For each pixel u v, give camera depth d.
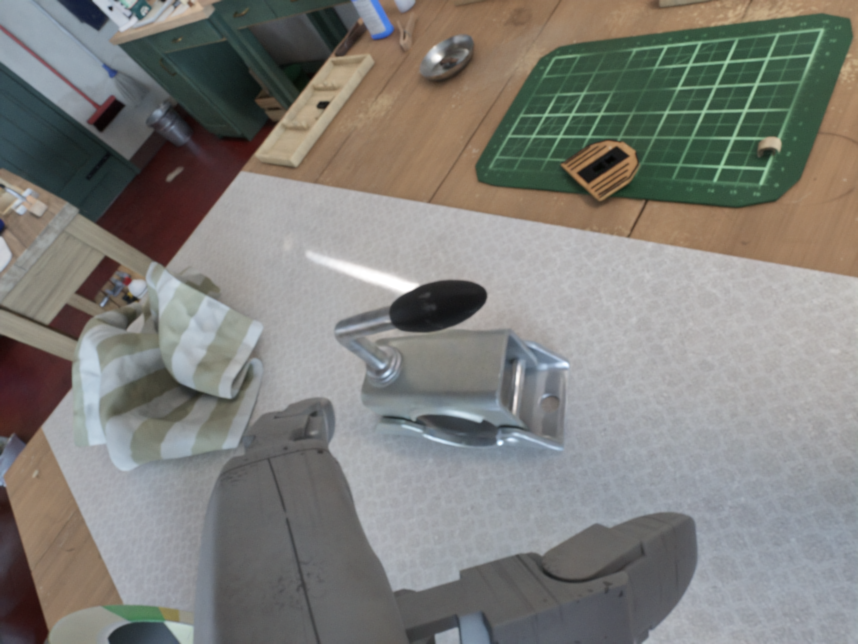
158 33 2.218
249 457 0.130
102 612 0.256
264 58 1.963
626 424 0.252
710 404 0.238
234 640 0.080
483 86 0.477
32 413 2.492
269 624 0.081
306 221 0.506
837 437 0.208
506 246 0.354
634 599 0.114
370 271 0.415
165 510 0.390
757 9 0.355
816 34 0.316
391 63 0.601
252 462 0.126
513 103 0.436
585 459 0.254
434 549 0.268
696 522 0.217
